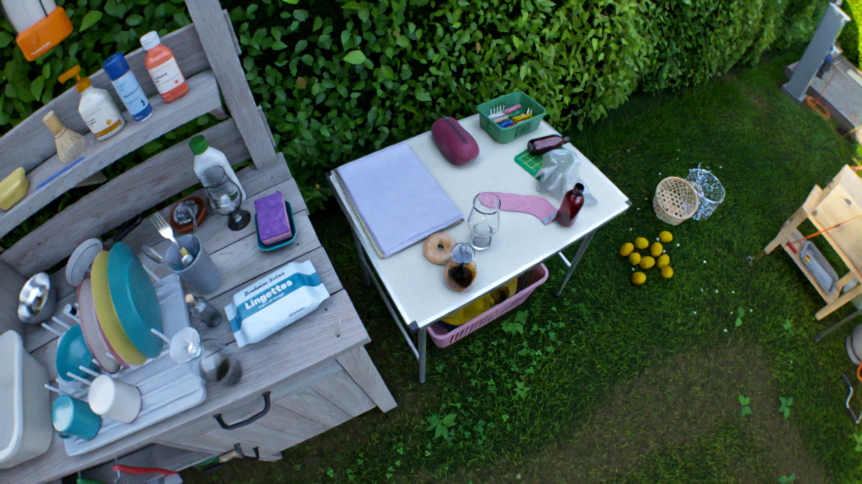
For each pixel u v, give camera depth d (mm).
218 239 791
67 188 535
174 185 855
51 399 549
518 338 1517
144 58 589
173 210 818
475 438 1299
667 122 2268
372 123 1436
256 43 945
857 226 1091
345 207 1024
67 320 664
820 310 1421
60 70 618
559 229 971
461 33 1226
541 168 1093
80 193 1027
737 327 1471
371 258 933
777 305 1513
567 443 1266
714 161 2121
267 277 686
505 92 1592
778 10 2469
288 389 746
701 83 2703
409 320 841
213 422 691
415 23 1239
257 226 783
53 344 625
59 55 594
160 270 746
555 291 1611
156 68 560
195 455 865
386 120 1448
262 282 678
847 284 1530
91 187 967
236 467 1214
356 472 1230
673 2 1723
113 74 499
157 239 796
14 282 650
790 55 3531
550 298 1617
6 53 499
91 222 760
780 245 1717
